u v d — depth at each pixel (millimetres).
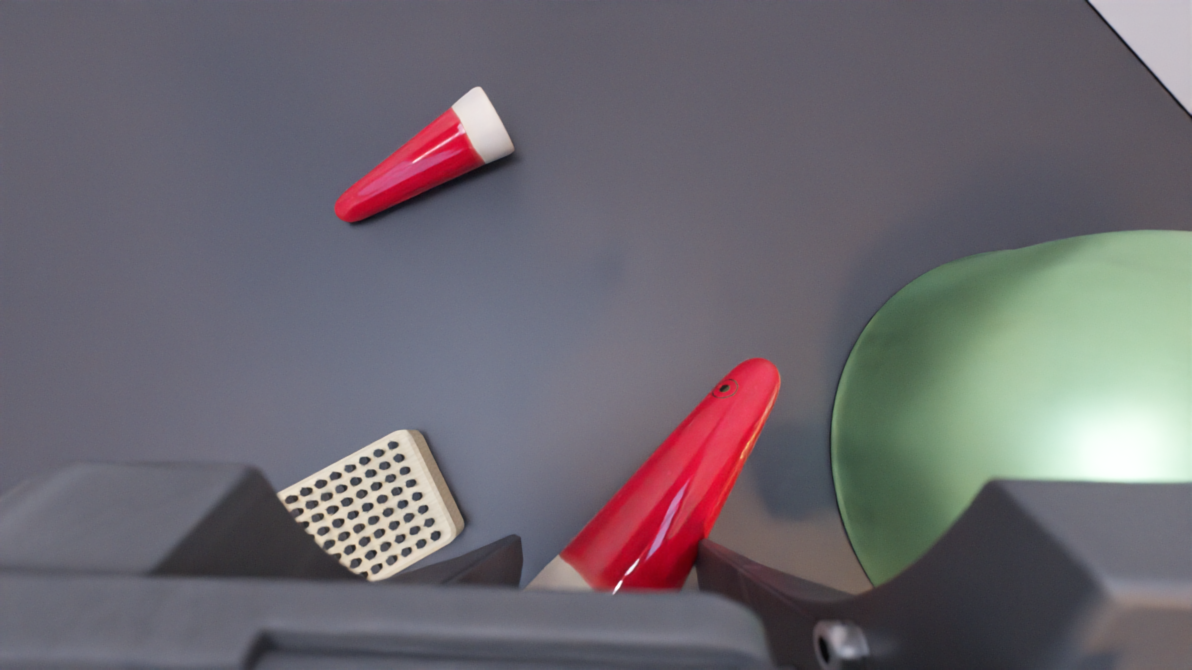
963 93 324
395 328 290
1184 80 319
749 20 331
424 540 247
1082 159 318
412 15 327
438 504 252
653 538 135
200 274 293
